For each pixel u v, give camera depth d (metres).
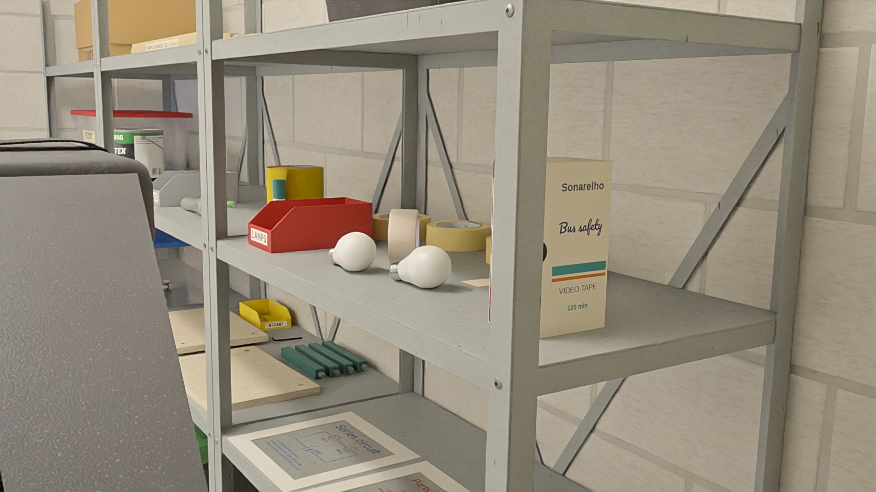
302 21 2.183
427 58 1.678
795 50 0.965
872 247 0.952
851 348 0.983
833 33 0.973
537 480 1.406
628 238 1.268
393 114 1.827
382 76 1.855
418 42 1.354
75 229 0.189
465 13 0.818
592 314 0.952
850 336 0.983
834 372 1.003
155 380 0.149
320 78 2.120
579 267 0.930
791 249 1.012
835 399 1.006
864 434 0.977
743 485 1.125
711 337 0.958
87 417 0.137
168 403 0.144
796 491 1.058
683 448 1.208
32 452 0.128
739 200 1.099
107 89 2.239
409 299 1.083
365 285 1.161
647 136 1.221
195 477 0.131
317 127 2.155
